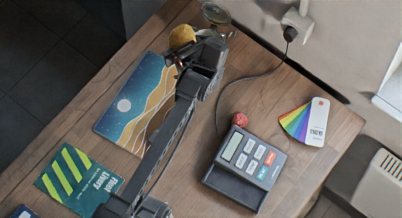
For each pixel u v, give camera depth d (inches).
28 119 134.08
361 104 99.90
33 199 91.15
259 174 92.24
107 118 96.02
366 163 111.07
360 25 87.30
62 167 92.99
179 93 76.65
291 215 91.36
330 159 94.73
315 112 96.72
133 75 98.84
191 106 76.76
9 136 132.53
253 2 99.53
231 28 102.65
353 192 121.32
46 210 90.61
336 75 98.83
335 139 95.96
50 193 91.47
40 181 92.10
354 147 109.96
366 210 112.06
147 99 97.38
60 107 135.32
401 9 80.29
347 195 123.69
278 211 91.53
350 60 94.02
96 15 142.57
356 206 113.41
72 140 94.69
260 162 93.02
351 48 91.95
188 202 91.65
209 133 95.74
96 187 92.01
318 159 94.68
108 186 92.11
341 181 121.34
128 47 100.82
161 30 102.16
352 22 87.93
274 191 92.63
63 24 142.90
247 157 92.99
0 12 143.60
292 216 91.31
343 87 99.84
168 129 74.70
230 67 100.01
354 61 93.58
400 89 95.95
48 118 134.30
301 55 101.12
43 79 137.66
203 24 102.78
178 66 83.64
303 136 95.26
